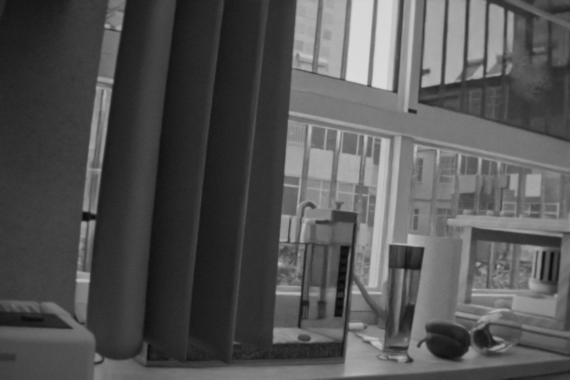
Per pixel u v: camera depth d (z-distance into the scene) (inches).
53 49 33.14
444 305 59.06
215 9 31.16
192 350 40.63
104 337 29.89
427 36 71.93
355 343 54.87
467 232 68.87
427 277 59.13
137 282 30.33
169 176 33.37
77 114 33.91
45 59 32.94
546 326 59.18
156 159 31.77
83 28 33.92
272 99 36.93
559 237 77.50
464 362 49.61
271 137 36.74
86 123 34.17
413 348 54.54
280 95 36.46
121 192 29.92
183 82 33.13
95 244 31.69
